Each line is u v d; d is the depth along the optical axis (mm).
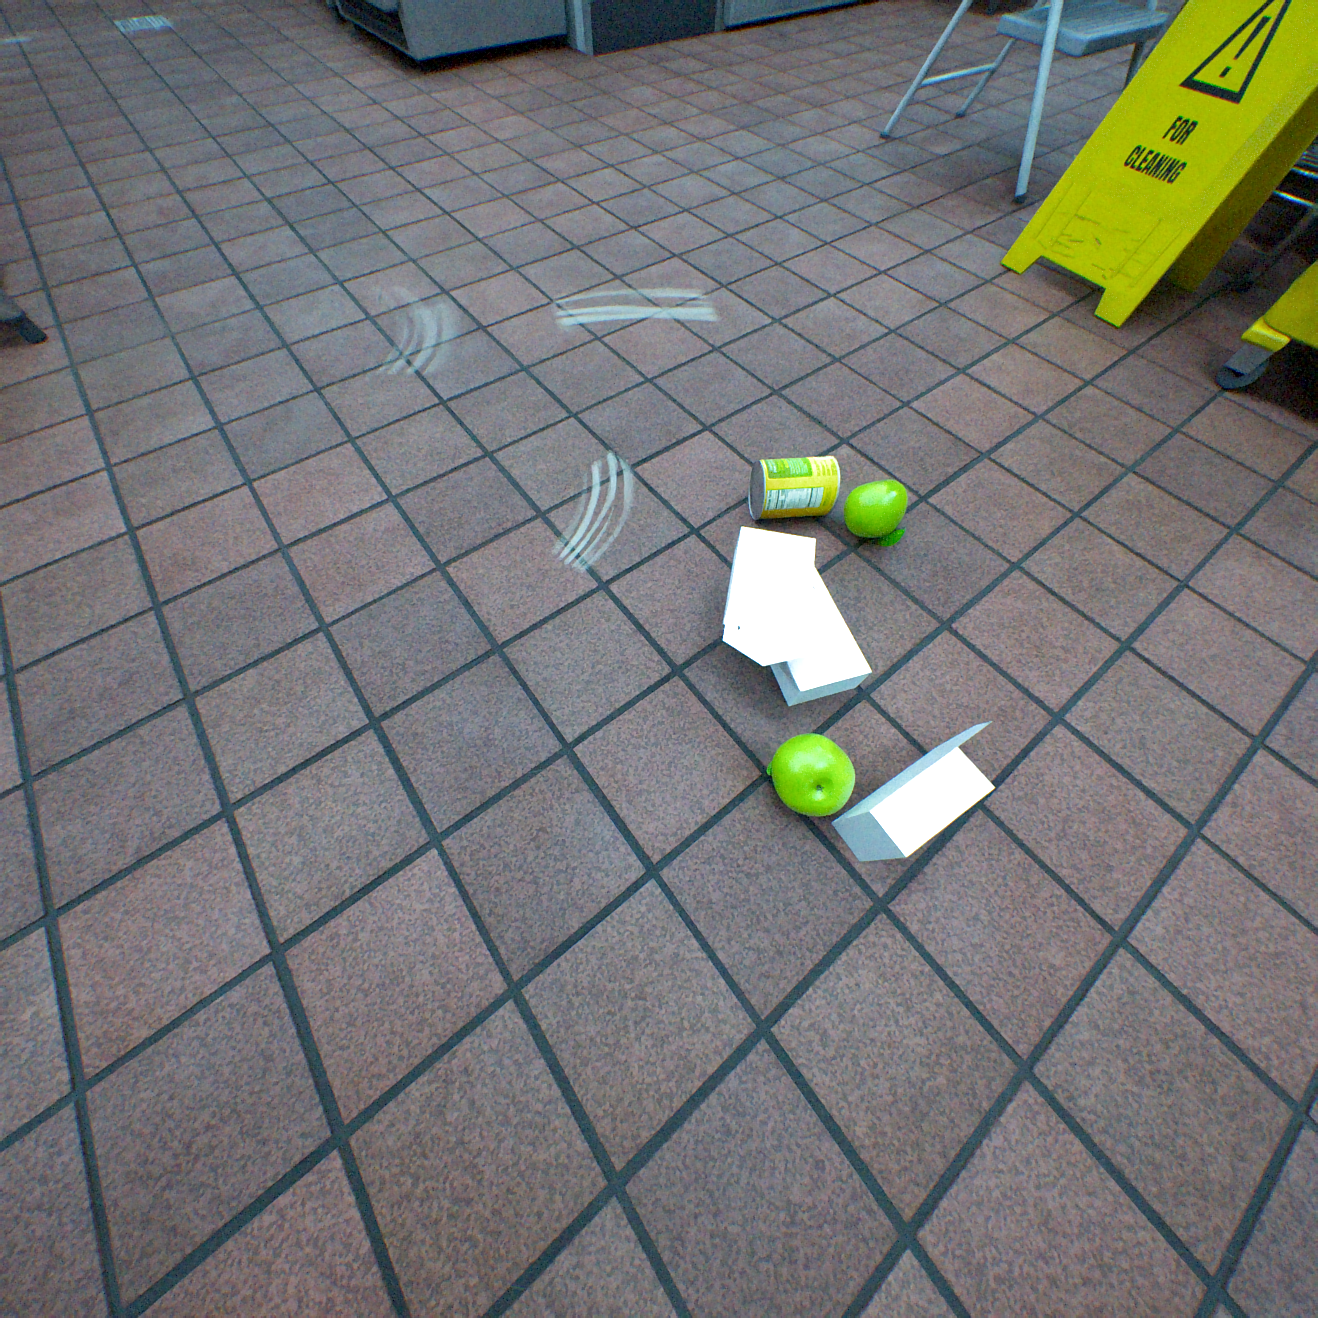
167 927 406
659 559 597
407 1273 316
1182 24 685
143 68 1432
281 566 583
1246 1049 378
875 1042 376
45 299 847
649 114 1322
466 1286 314
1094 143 794
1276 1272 322
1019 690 523
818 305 875
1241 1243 330
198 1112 352
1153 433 722
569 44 1599
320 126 1240
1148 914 421
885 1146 348
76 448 673
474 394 742
